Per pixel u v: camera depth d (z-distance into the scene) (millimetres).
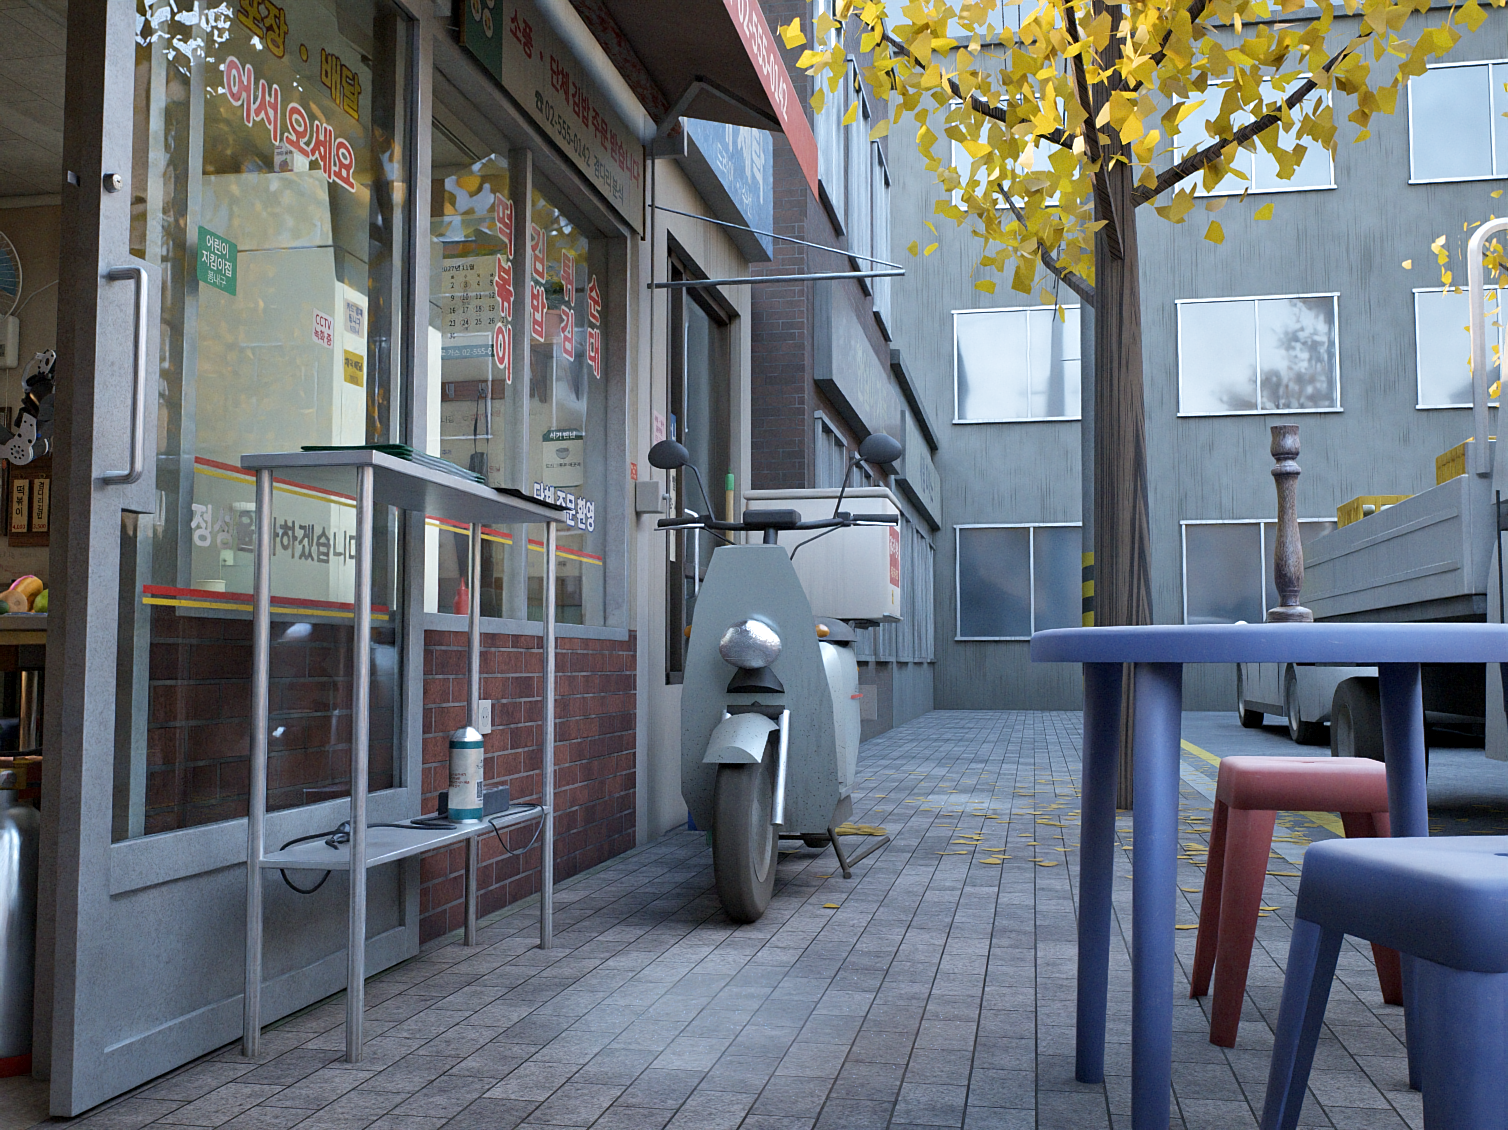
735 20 3710
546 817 3261
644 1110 2073
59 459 2287
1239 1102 2111
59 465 2286
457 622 3497
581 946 3274
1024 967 3049
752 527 4025
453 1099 2125
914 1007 2694
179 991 2290
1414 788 2169
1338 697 6488
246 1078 2232
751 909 3493
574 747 4379
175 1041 2253
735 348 6996
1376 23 6225
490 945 3286
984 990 2834
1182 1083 2207
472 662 3320
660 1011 2663
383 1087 2185
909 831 5520
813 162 5035
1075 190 7106
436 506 2997
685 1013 2648
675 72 4793
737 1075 2249
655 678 5328
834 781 3757
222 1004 2385
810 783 3770
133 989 2174
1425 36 6265
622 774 4885
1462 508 4373
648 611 5244
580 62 4532
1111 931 3459
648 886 4156
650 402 5136
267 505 2422
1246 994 2801
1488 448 4339
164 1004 2250
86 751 2050
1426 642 1657
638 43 4608
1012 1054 2370
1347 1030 2526
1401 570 5100
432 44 3281
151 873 2198
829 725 3739
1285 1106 1464
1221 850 2765
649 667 5247
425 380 3218
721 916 3663
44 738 2258
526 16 3954
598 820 4609
